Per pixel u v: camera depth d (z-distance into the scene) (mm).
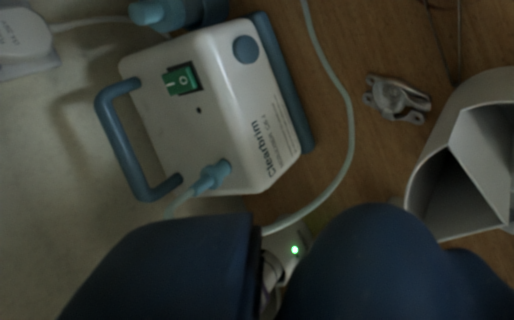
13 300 340
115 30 453
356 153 398
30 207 359
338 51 371
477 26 301
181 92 332
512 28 290
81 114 405
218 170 329
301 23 382
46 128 380
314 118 412
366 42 352
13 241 347
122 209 415
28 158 365
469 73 315
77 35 421
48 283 359
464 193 262
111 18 408
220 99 327
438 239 235
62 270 367
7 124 360
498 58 301
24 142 366
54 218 370
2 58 329
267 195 485
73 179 387
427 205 277
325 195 343
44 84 388
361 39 354
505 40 294
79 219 384
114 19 410
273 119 364
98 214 397
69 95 401
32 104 377
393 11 330
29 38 342
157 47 351
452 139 219
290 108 392
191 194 313
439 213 260
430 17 309
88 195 394
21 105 371
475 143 238
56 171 379
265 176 342
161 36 497
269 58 385
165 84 334
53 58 371
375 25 343
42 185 369
